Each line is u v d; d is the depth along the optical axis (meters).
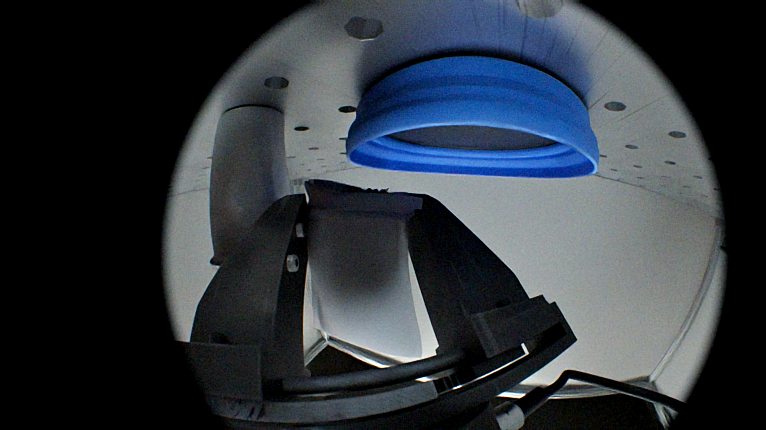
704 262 0.181
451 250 0.075
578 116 0.052
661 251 0.230
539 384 0.402
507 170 0.199
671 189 0.144
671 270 0.228
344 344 0.557
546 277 0.320
